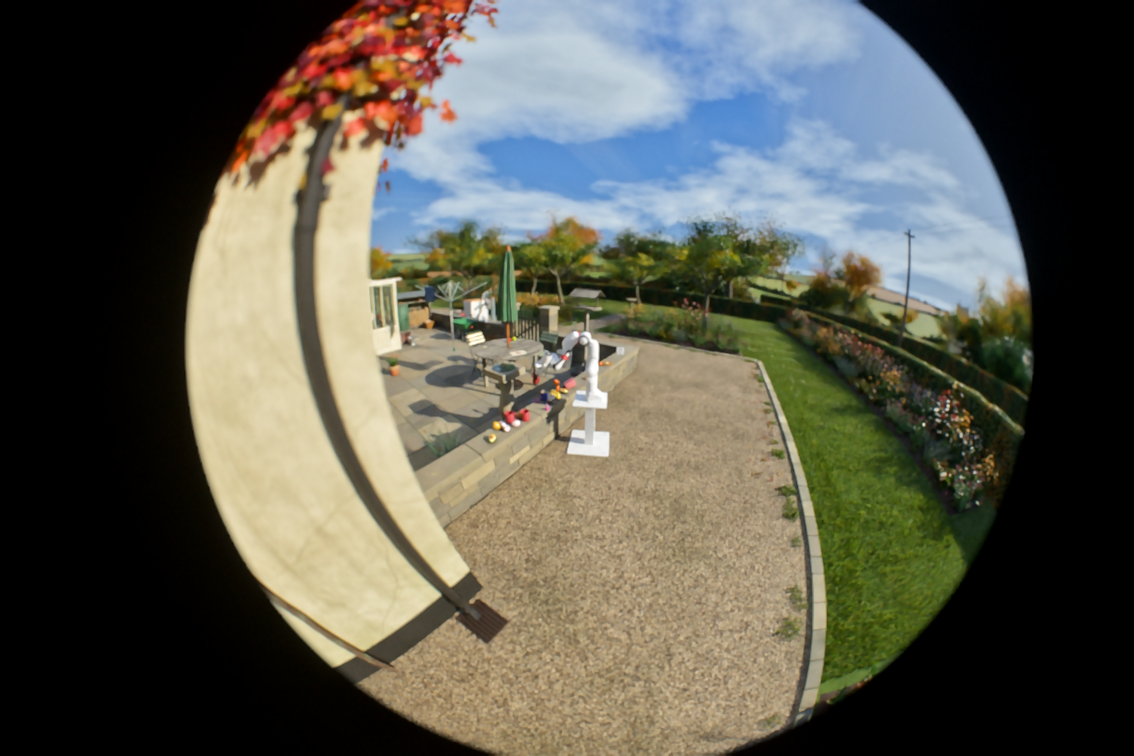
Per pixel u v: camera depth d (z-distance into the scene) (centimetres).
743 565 122.4
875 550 81.1
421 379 399.4
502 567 119.4
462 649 50.7
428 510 74.1
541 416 243.6
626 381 455.5
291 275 26.3
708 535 155.7
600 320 1038.4
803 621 59.4
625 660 63.2
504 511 169.4
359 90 19.4
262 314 18.9
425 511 72.6
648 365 545.6
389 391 334.5
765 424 317.1
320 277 35.3
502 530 150.7
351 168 32.8
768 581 102.9
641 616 93.9
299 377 31.8
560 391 300.0
